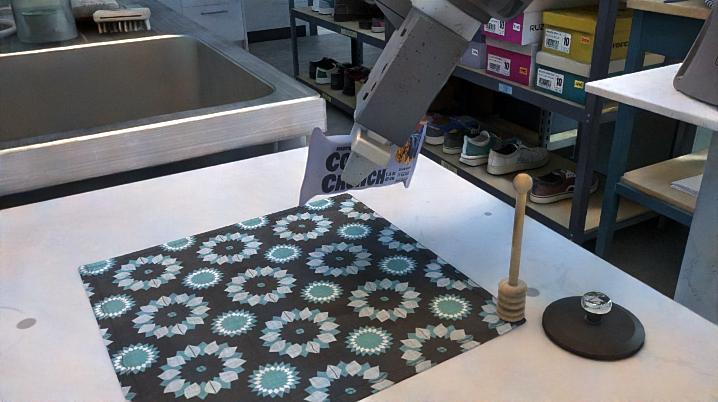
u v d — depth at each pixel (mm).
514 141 2695
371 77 489
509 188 2407
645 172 1923
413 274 502
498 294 440
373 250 538
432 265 514
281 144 811
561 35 1982
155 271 516
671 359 405
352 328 441
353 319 451
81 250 553
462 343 424
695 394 377
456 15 434
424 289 483
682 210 1729
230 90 1026
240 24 4793
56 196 718
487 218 588
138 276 510
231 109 745
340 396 381
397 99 441
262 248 546
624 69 1773
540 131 2815
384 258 525
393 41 474
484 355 413
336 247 544
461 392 383
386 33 2867
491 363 406
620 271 500
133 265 526
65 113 1140
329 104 3780
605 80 863
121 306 473
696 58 783
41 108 1119
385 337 431
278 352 420
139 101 1194
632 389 382
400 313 456
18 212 625
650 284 1975
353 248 542
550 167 2580
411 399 379
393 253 532
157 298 481
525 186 397
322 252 537
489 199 624
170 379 399
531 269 506
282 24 5530
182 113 741
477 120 3138
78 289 497
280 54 5031
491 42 2259
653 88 823
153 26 1303
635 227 2310
